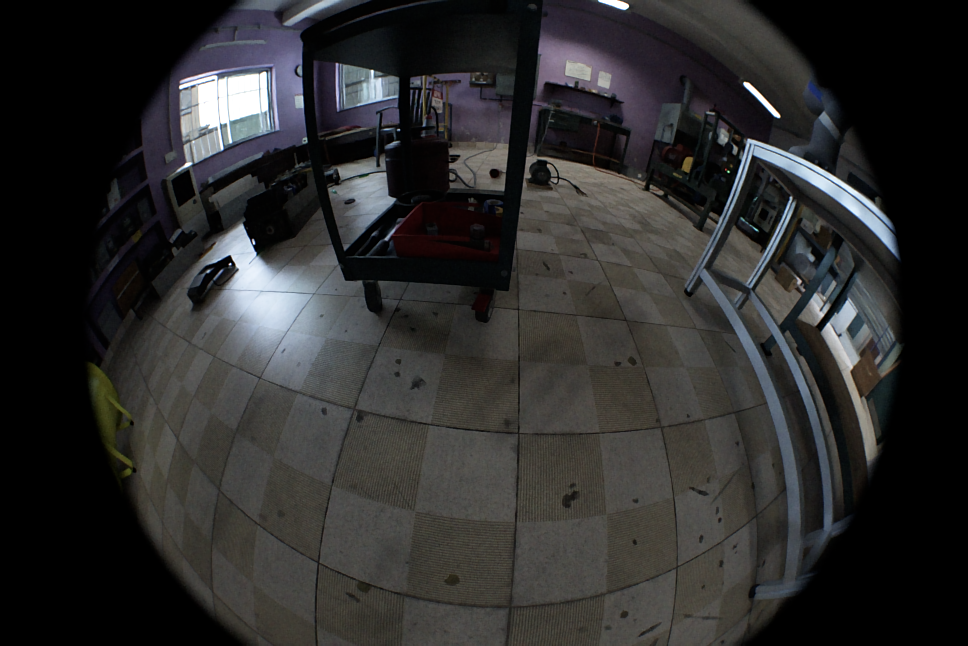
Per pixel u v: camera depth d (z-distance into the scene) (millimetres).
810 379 407
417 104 1522
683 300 686
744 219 2451
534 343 513
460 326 533
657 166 1955
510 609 161
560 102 2350
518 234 877
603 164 3280
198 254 832
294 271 659
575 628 122
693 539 197
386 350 472
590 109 2598
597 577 191
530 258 757
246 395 332
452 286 630
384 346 478
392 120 2865
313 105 192
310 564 154
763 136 1542
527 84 202
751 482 235
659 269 818
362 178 1654
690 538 201
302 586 114
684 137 2399
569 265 749
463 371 453
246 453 248
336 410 364
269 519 181
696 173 1440
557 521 269
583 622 129
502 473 325
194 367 320
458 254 426
